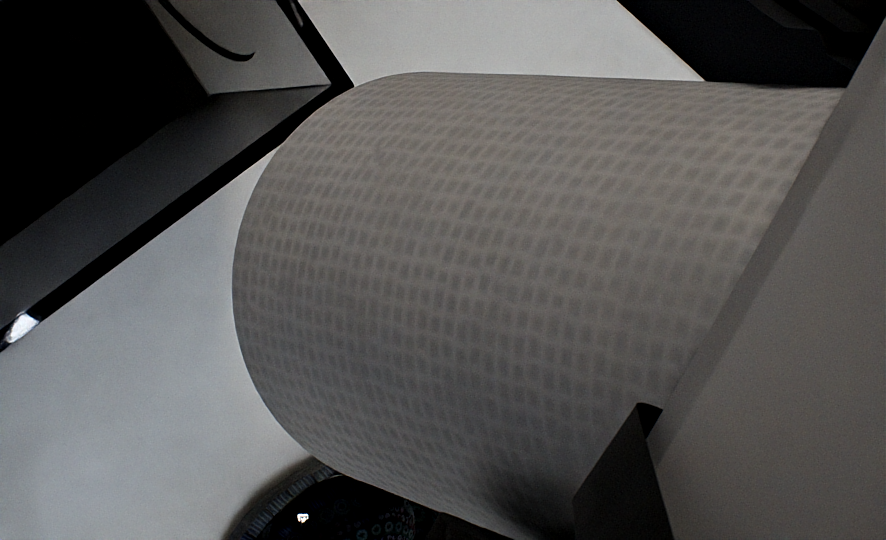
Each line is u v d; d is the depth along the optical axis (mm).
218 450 354
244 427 356
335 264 160
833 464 77
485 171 148
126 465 346
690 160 130
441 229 148
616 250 129
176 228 350
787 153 123
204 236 352
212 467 353
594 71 385
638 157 134
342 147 170
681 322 121
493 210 144
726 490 84
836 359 82
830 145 94
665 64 392
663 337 122
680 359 120
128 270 347
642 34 390
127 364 347
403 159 159
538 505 140
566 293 132
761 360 88
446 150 155
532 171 143
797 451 80
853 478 75
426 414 149
